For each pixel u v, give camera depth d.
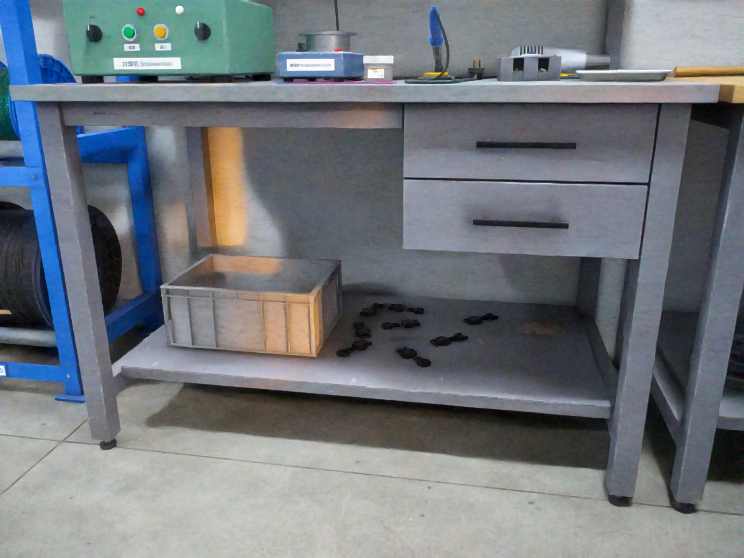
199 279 1.765
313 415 1.672
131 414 1.683
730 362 1.445
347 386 1.438
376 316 1.830
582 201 1.134
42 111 1.273
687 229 1.807
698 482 1.261
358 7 1.784
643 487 1.377
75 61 1.332
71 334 1.703
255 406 1.718
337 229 2.001
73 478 1.421
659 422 1.628
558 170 1.125
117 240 2.085
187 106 1.224
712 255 1.150
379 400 1.745
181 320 1.608
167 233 2.115
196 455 1.505
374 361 1.549
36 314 1.834
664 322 1.773
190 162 1.932
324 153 1.932
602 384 1.430
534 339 1.668
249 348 1.597
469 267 1.960
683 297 1.869
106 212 2.133
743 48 1.643
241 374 1.488
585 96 1.052
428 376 1.472
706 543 1.215
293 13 1.822
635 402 1.233
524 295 1.956
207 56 1.278
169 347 1.635
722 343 1.167
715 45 1.652
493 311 1.861
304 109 1.184
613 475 1.291
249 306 1.560
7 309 1.828
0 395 1.786
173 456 1.499
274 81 1.447
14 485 1.398
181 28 1.270
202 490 1.377
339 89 1.122
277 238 2.048
